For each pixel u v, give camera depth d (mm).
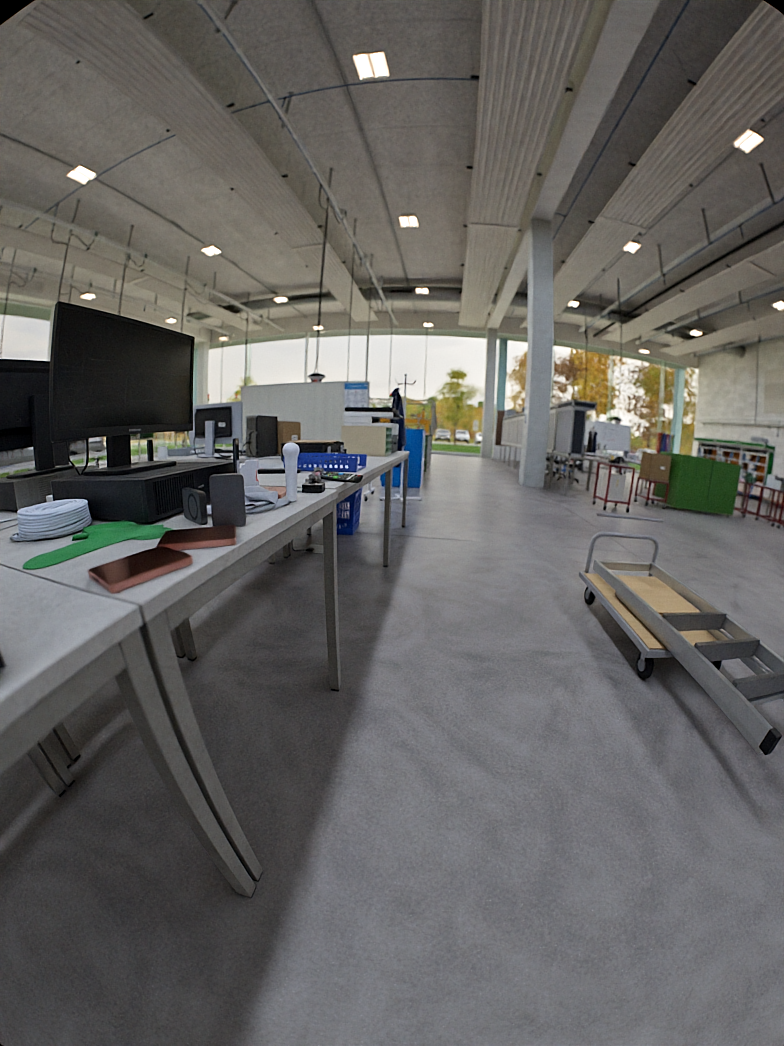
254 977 325
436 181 5457
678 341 12477
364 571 2445
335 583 1156
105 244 5927
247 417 2250
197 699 1133
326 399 4789
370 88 2830
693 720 1007
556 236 7040
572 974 323
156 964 280
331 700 1222
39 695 195
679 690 1189
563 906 493
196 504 647
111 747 824
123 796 674
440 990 334
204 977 292
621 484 5043
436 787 875
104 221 4921
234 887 493
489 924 479
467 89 2758
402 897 555
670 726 1006
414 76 2560
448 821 764
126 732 902
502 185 4445
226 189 5197
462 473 8800
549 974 336
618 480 5034
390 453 2820
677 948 292
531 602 2052
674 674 1297
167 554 455
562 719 1124
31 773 602
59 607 299
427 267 10056
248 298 11858
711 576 2451
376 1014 281
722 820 580
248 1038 183
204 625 1631
